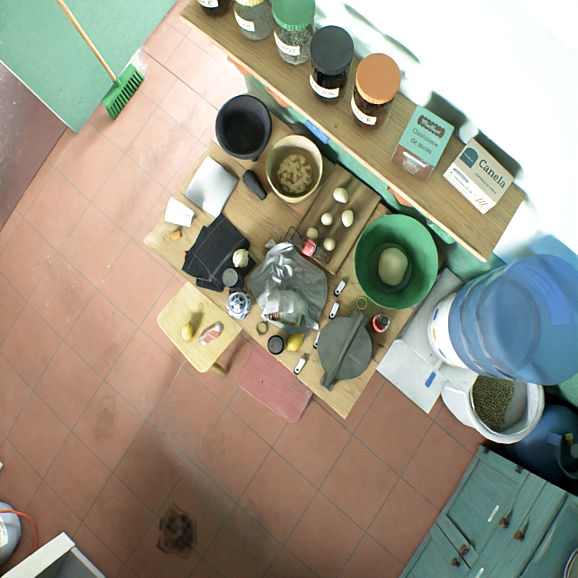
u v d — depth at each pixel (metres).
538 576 1.283
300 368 1.463
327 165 1.542
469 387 1.572
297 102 0.978
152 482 2.164
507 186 0.879
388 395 2.182
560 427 1.766
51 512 2.156
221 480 2.158
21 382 2.227
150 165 2.329
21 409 2.213
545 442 1.773
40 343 2.246
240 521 2.137
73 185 2.328
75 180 2.331
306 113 0.975
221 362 2.216
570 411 1.821
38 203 2.324
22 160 2.353
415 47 0.830
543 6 0.560
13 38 1.645
